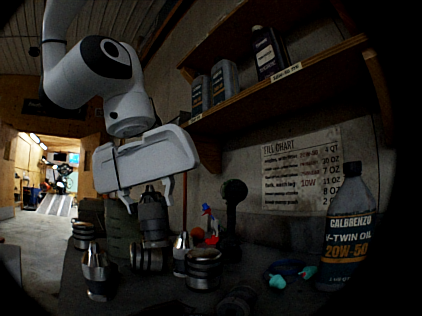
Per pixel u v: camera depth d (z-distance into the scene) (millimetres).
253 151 677
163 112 1504
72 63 236
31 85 3797
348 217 202
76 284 260
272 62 420
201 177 956
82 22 2558
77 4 276
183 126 724
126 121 314
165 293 289
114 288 283
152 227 289
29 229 2654
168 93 1459
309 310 158
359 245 169
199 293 290
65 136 4171
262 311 199
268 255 460
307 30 459
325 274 202
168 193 303
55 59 295
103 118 4708
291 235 472
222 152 835
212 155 813
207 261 301
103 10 2379
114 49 270
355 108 339
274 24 517
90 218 947
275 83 375
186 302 257
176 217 1139
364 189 196
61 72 247
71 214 5247
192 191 1014
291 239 468
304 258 375
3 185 2720
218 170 815
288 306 191
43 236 2554
